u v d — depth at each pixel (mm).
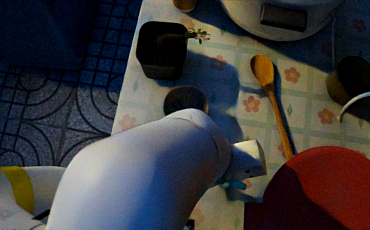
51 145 1544
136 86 762
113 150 211
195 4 796
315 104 751
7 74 1640
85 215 197
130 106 749
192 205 248
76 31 1504
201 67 774
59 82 1628
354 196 528
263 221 516
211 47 788
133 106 749
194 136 319
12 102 1600
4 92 1614
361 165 539
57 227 203
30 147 1540
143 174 204
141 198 199
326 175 538
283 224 517
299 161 541
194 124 348
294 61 780
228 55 783
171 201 208
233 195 698
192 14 812
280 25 634
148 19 808
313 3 622
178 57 713
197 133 330
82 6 1536
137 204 198
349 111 747
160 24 722
